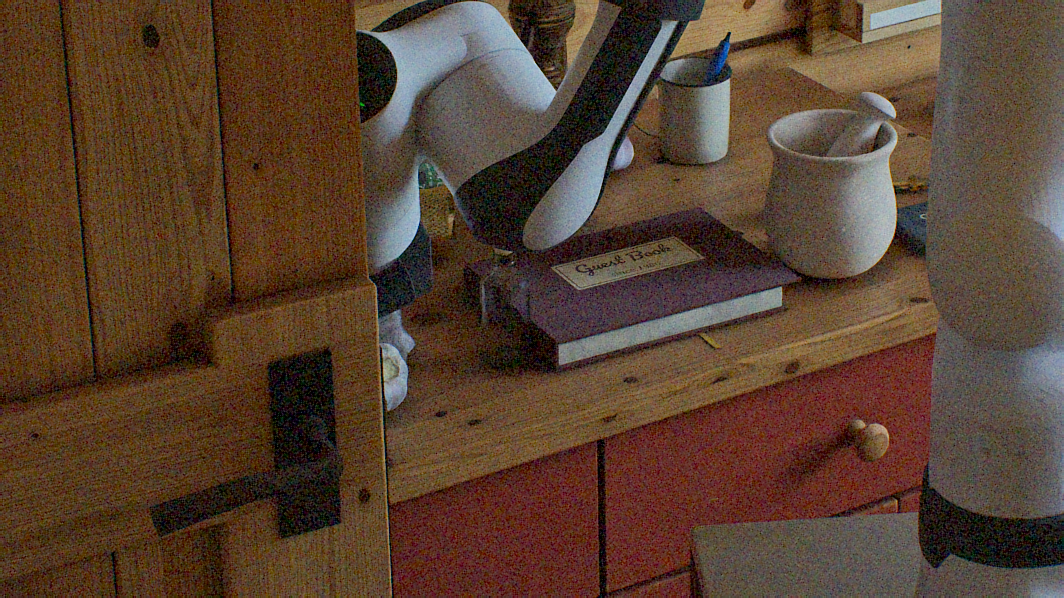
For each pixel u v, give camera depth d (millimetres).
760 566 2044
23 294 1676
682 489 2263
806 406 2305
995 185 1697
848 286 2341
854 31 2788
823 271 2333
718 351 2238
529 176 1794
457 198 1835
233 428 1751
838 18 2807
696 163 2578
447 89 1833
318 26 1705
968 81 1719
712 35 2764
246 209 1726
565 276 2308
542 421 2139
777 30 2805
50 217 1667
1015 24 1692
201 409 1735
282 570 1806
